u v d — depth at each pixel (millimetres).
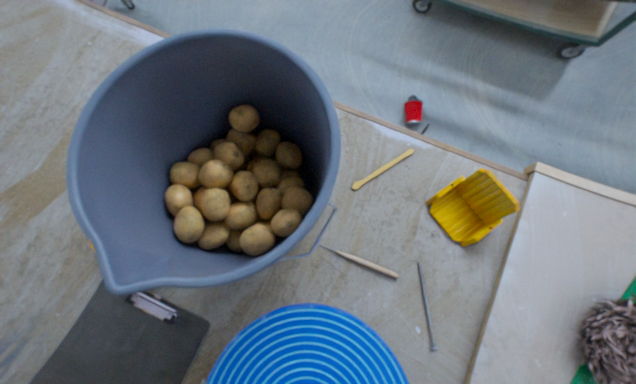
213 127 574
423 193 630
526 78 1678
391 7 1809
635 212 592
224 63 454
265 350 478
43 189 658
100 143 407
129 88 419
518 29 1747
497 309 559
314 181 580
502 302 562
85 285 610
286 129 575
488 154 1587
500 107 1644
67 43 738
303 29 1795
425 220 617
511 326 552
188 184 525
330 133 378
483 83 1679
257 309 589
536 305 559
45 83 715
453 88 1679
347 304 586
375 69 1721
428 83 1691
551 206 598
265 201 503
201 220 482
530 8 1597
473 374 537
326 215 626
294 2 1839
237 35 409
